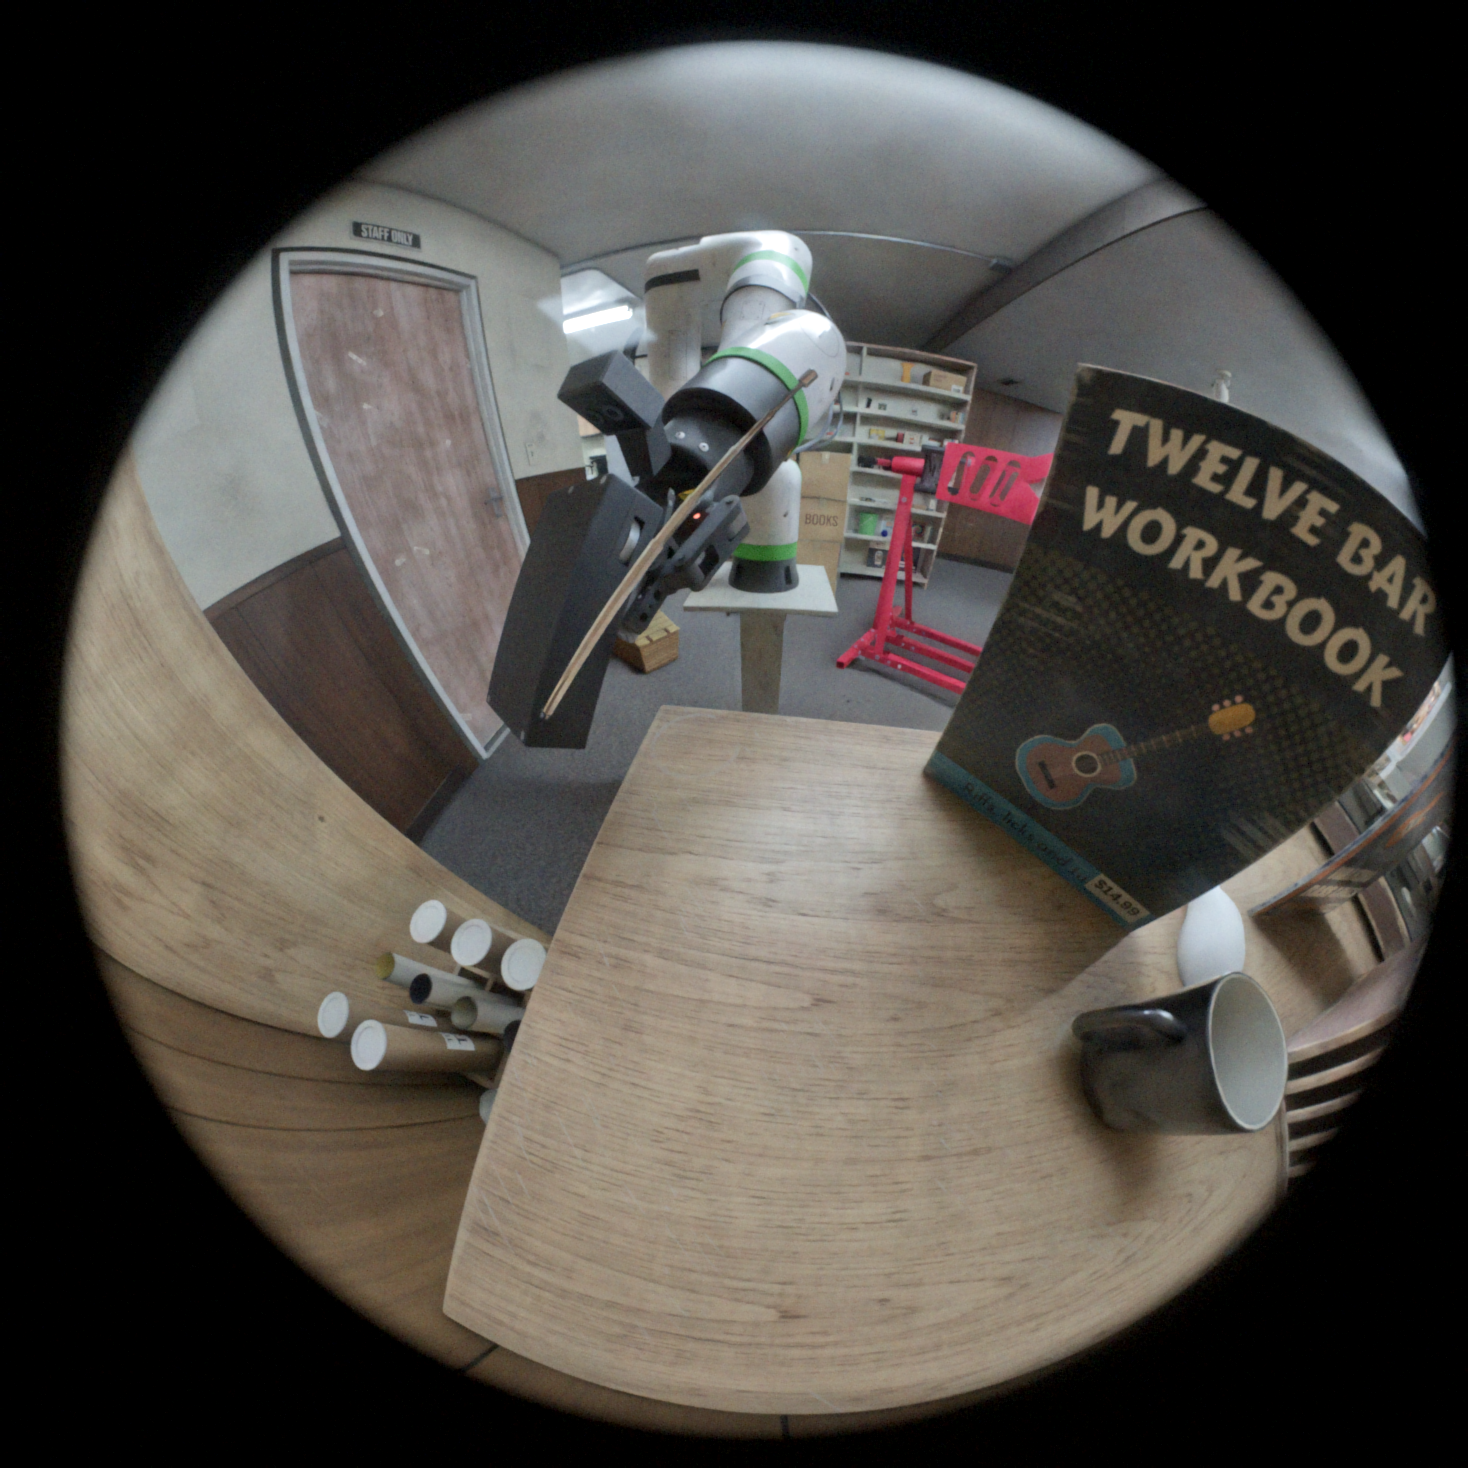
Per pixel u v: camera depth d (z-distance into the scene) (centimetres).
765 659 79.6
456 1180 13.3
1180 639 11.0
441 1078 31.3
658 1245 7.7
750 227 81.1
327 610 63.2
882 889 22.3
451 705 118.4
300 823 24.4
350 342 37.0
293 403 32.1
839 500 188.6
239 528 31.7
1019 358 155.4
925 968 18.3
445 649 116.5
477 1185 8.1
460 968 44.7
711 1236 8.3
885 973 18.3
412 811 102.4
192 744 12.0
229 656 15.2
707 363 18.7
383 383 54.8
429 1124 19.2
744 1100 13.4
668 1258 7.3
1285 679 7.0
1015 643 18.8
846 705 171.6
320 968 23.8
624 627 18.3
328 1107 11.7
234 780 16.6
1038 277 65.2
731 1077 14.3
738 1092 13.7
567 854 110.1
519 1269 5.3
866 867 23.5
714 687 180.5
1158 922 17.8
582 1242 7.2
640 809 26.8
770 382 18.1
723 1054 15.1
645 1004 16.8
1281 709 7.5
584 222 63.0
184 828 10.7
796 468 52.5
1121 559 11.9
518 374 102.6
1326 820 17.2
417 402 69.9
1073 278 54.9
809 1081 14.1
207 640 12.6
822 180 48.4
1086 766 17.8
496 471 117.2
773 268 26.4
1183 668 11.3
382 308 38.7
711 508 17.9
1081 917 19.4
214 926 12.0
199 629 11.6
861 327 197.3
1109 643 14.2
